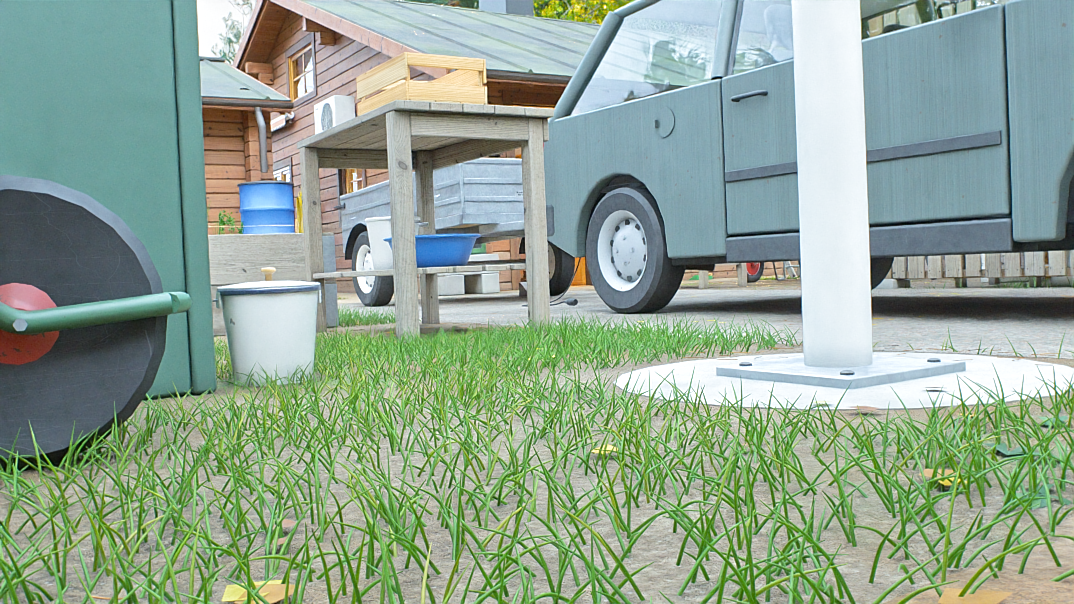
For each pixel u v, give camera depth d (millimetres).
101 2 1770
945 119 2801
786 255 3366
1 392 1138
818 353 1720
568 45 12713
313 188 3797
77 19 1748
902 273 5858
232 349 2010
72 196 1181
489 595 589
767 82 3396
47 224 1163
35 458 1127
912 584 632
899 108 2934
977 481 794
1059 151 2512
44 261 1164
